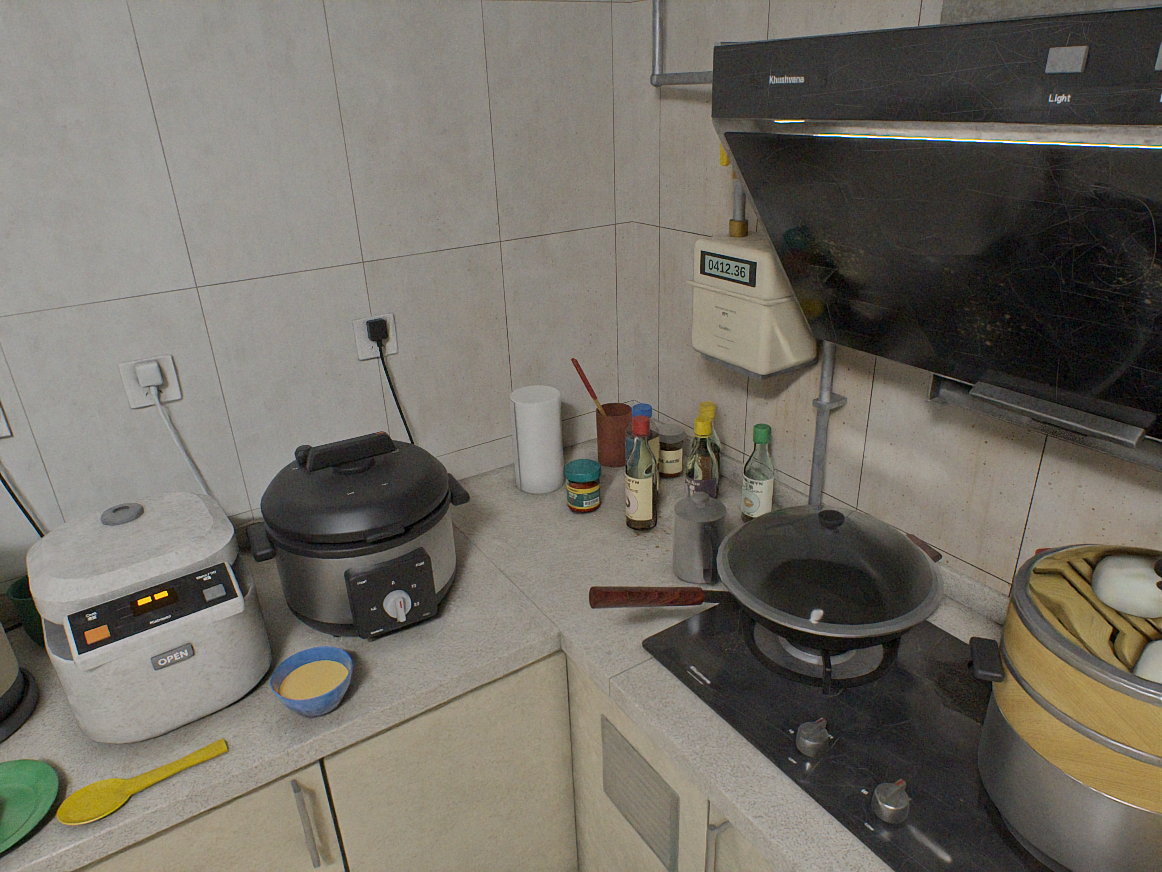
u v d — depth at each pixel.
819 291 1.136
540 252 1.708
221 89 1.280
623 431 1.773
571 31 1.578
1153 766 0.708
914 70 0.765
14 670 1.130
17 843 0.948
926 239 0.891
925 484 1.318
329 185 1.422
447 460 1.755
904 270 0.961
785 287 1.301
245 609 1.117
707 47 1.480
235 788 1.041
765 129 1.042
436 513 1.273
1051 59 0.657
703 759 1.025
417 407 1.670
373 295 1.535
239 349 1.431
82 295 1.270
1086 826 0.771
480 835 1.375
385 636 1.281
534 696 1.332
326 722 1.111
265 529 1.256
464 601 1.360
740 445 1.695
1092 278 0.764
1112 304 0.771
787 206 1.034
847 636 1.020
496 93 1.536
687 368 1.783
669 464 1.729
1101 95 0.637
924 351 1.061
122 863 1.013
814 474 1.452
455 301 1.636
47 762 1.063
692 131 1.572
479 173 1.571
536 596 1.365
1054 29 0.654
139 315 1.324
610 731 1.257
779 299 1.298
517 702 1.314
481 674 1.216
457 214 1.575
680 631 1.252
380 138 1.444
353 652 1.248
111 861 1.004
